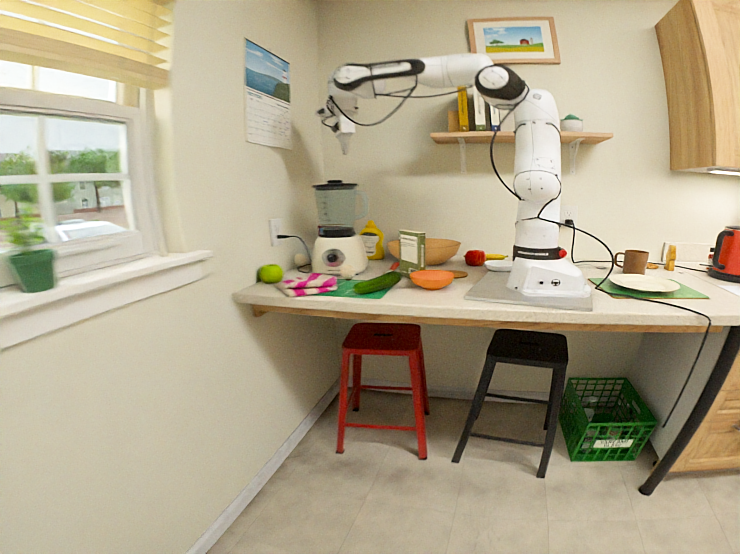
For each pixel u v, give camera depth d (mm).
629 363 1351
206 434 847
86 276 562
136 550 529
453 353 1594
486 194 1344
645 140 1084
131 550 517
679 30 760
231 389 968
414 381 1144
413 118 1330
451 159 1341
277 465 1169
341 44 1303
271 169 1131
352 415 1546
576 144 1177
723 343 747
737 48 629
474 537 799
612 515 781
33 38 356
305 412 1431
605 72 1045
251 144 1011
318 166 1464
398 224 1488
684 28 728
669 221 1144
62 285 493
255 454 1060
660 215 1150
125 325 638
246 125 968
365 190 1484
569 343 1415
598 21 973
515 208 1326
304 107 1297
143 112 694
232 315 984
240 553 741
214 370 902
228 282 964
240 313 1020
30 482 379
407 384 1713
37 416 431
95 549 437
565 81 1108
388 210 1482
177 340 778
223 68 830
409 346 1149
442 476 1106
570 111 1142
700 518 649
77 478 469
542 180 703
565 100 1134
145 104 692
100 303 570
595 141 1090
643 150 1099
